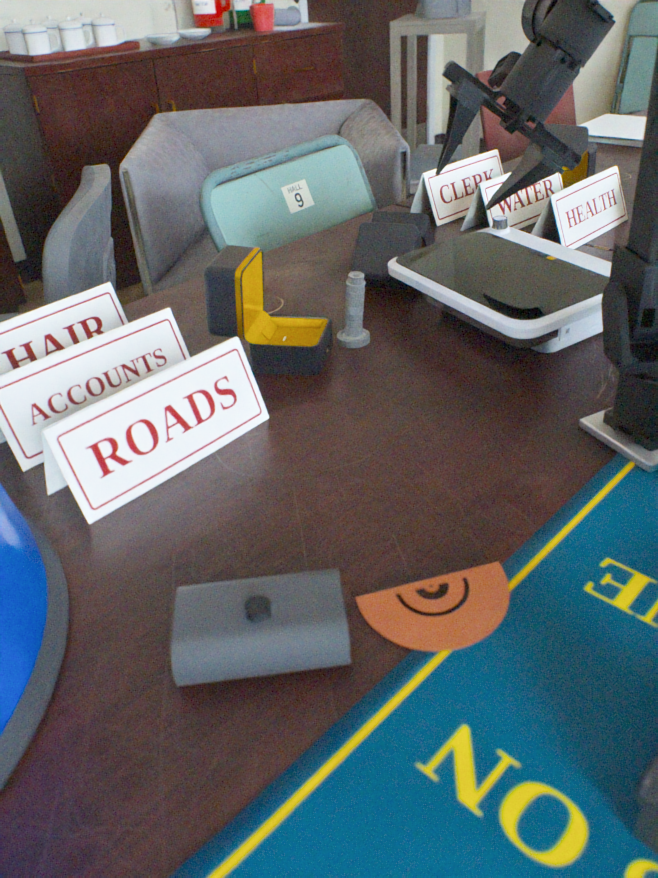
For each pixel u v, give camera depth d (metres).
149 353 0.683
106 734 0.396
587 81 3.974
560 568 0.484
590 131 1.525
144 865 0.338
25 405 0.608
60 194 2.582
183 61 2.749
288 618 0.416
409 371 0.723
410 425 0.641
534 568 0.485
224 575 0.495
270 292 0.913
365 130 1.947
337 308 0.861
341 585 0.482
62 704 0.414
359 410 0.666
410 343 0.775
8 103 2.544
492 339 0.774
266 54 3.008
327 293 0.901
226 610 0.423
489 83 0.796
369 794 0.360
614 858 0.329
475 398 0.674
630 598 0.459
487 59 4.318
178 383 0.596
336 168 1.473
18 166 2.706
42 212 2.734
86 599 0.482
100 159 2.645
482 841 0.338
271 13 3.038
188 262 1.875
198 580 0.492
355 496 0.560
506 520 0.529
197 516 0.549
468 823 0.345
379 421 0.649
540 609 0.455
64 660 0.440
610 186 1.048
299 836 0.344
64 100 2.479
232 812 0.357
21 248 3.017
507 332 0.678
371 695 0.408
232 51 2.887
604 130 1.527
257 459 0.608
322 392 0.697
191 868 0.332
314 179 1.427
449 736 0.384
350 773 0.369
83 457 0.542
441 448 0.609
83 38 2.572
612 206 1.052
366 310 0.852
